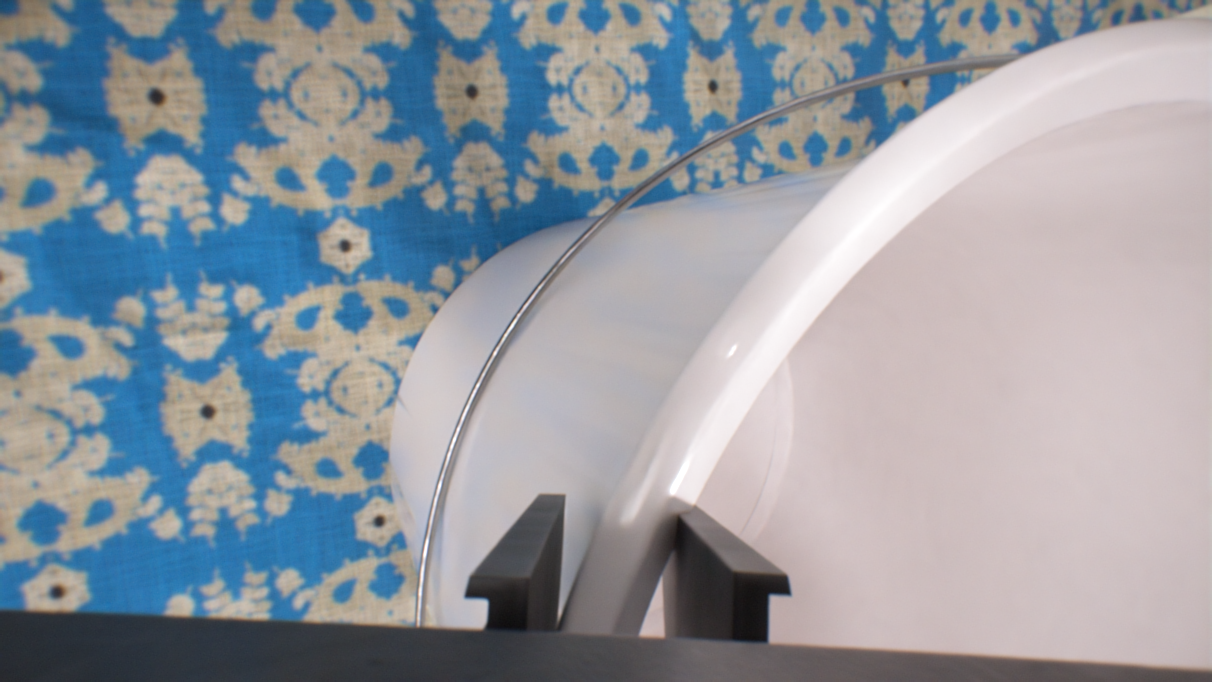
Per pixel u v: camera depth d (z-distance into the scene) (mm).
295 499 352
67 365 313
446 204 361
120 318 318
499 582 63
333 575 363
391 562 373
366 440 361
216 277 329
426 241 360
